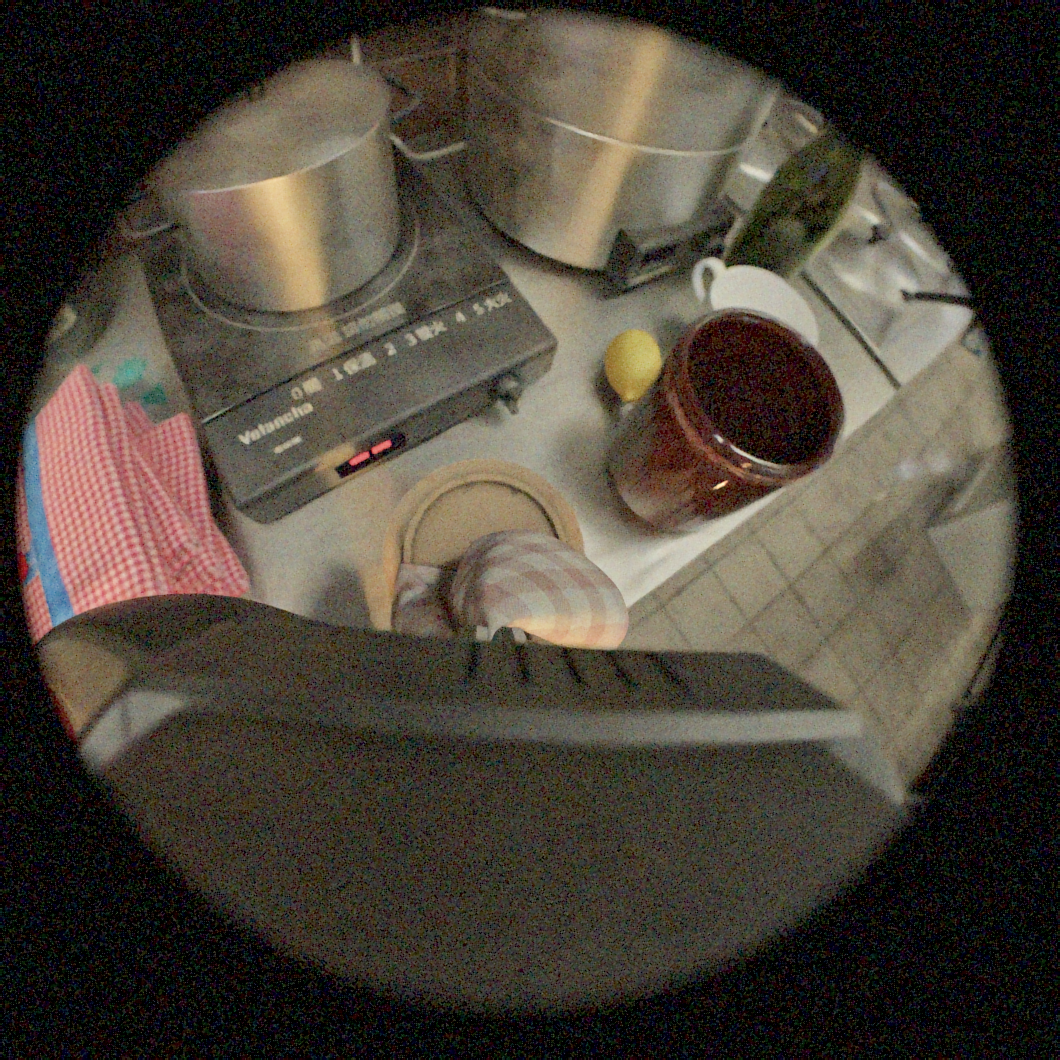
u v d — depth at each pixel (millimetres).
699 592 1258
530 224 421
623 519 387
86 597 223
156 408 364
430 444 386
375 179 289
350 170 263
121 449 265
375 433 324
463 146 469
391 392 333
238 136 231
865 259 536
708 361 349
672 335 457
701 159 339
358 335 340
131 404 347
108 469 243
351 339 338
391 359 342
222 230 257
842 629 1278
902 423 1568
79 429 248
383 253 348
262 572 337
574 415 413
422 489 334
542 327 369
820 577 1321
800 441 316
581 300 456
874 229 521
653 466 324
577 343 438
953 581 1388
